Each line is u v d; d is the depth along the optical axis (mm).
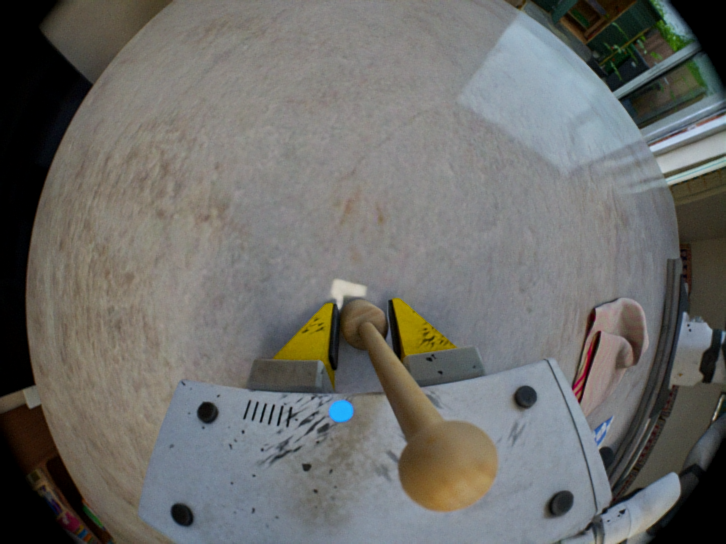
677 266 178
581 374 142
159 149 113
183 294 112
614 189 170
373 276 126
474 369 62
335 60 132
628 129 207
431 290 130
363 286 125
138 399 100
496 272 136
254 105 123
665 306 198
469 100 144
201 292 114
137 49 108
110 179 105
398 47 140
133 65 108
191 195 116
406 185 132
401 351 83
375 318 99
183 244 114
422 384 62
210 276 115
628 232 170
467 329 132
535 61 167
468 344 131
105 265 103
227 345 114
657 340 190
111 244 105
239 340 115
